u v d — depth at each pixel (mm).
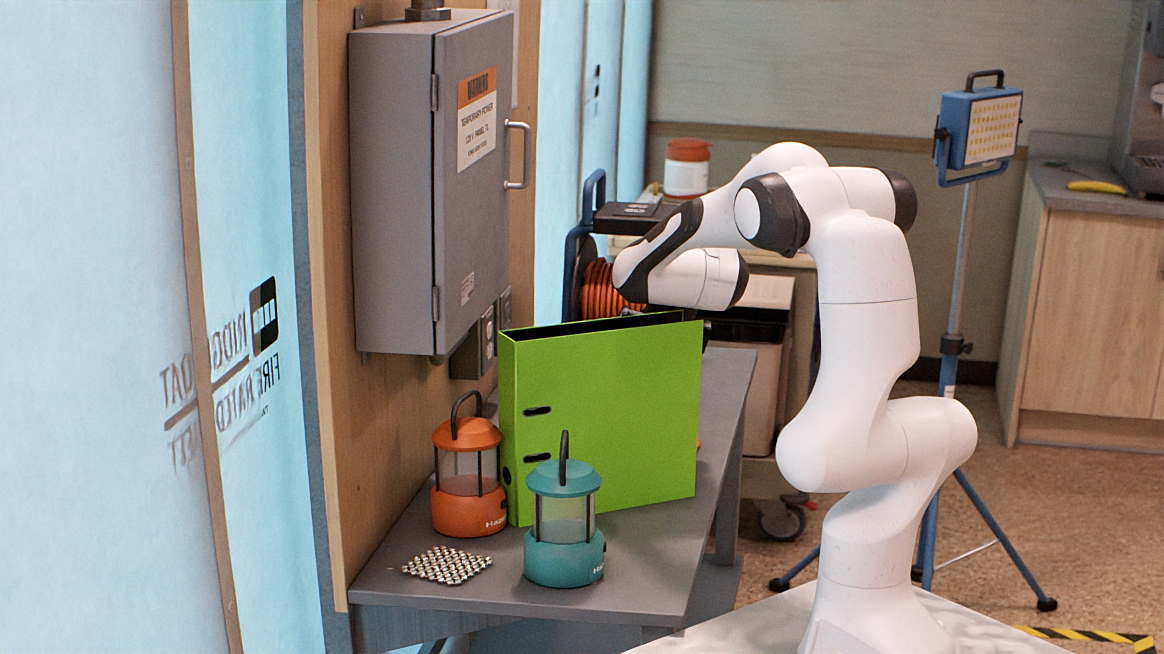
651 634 2050
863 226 1735
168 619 1657
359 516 2033
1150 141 4526
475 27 1849
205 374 1683
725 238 1975
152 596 1608
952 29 4724
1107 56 4751
